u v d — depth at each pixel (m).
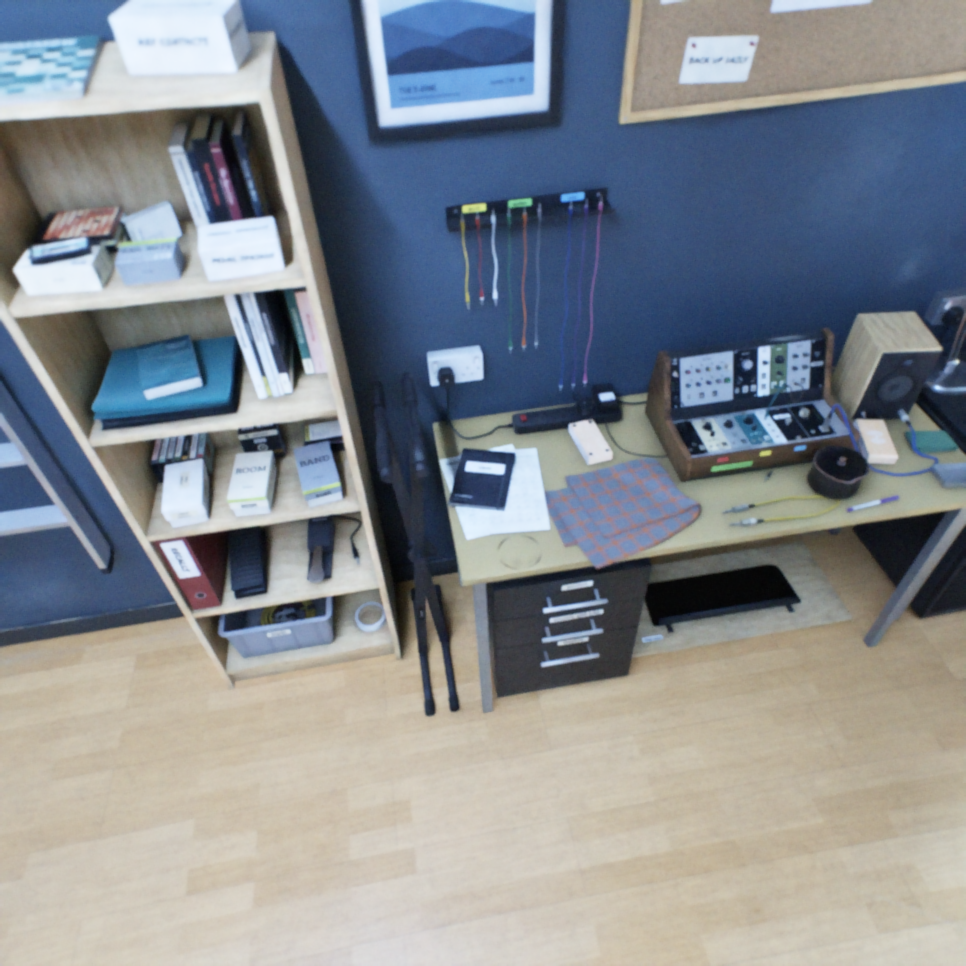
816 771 2.067
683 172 1.675
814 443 1.829
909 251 1.947
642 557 1.716
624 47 1.467
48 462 1.883
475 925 1.828
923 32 1.544
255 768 2.126
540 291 1.832
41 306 1.307
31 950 1.837
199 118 1.380
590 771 2.083
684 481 1.846
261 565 2.044
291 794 2.069
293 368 1.689
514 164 1.592
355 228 1.633
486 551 1.718
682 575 2.514
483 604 1.796
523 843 1.955
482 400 2.056
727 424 1.870
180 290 1.329
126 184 1.466
